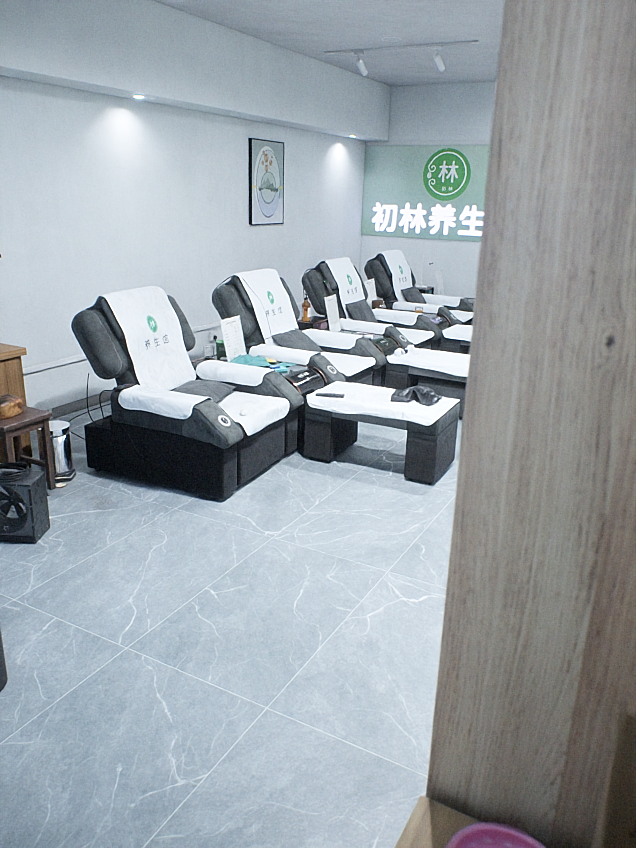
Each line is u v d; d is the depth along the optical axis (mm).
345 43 5849
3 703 2212
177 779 1946
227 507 3618
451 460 4216
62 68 4135
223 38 5358
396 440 4670
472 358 674
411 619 2708
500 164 614
